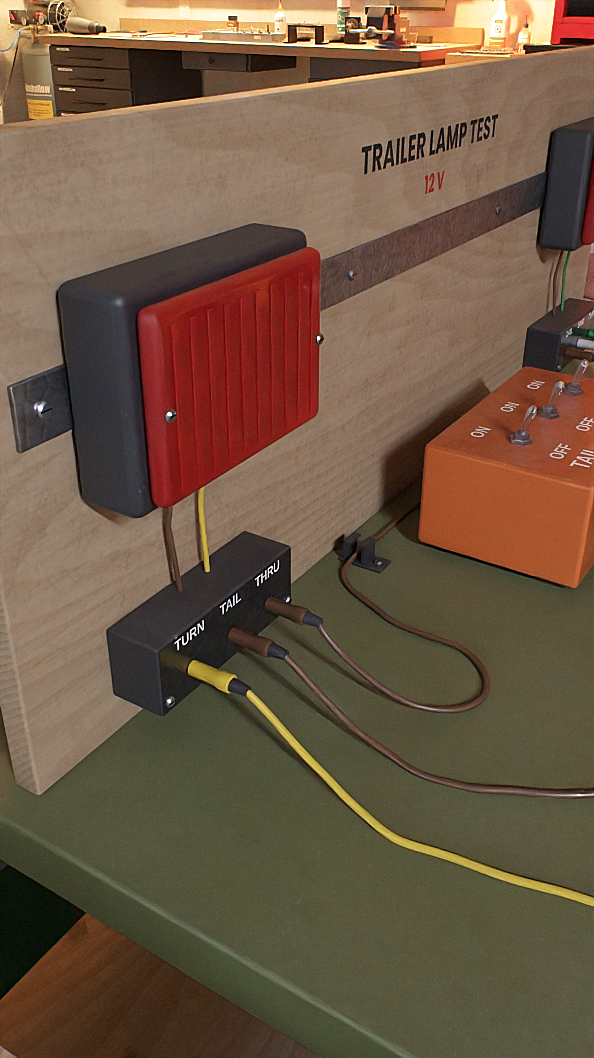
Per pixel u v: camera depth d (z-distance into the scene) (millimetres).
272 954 405
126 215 421
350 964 401
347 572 669
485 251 787
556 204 855
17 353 390
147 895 431
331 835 462
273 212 516
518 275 870
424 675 569
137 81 5056
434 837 461
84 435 419
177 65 5278
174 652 487
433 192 675
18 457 406
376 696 552
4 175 360
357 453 686
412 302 695
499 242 808
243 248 442
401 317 686
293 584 655
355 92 552
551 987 392
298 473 619
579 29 3851
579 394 734
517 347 923
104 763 503
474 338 819
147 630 489
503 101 735
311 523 654
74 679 480
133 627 491
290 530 631
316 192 546
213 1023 779
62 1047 761
